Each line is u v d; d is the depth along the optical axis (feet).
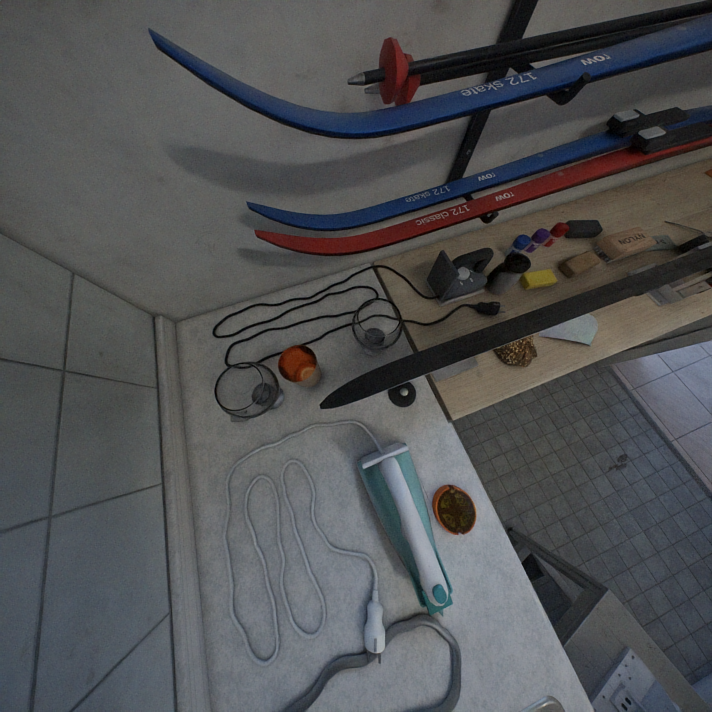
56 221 1.022
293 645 1.187
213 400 1.645
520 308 1.884
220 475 1.472
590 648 2.157
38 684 0.695
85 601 0.854
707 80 1.584
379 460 1.197
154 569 1.126
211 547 1.338
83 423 1.044
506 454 4.156
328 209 1.448
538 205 2.210
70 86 0.728
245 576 1.289
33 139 0.796
